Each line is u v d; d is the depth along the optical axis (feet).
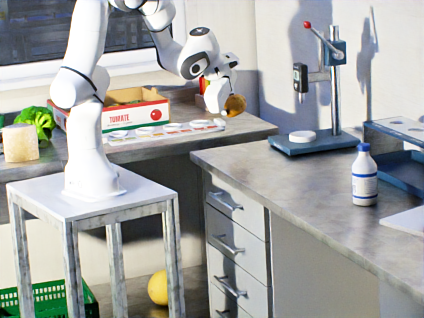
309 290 11.818
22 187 12.257
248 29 15.603
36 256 15.228
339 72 12.585
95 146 11.827
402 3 11.989
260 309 11.877
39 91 14.720
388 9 12.276
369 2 12.635
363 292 12.072
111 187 11.732
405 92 12.207
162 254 15.905
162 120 14.273
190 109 15.038
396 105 12.425
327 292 11.905
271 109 15.565
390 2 12.214
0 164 12.886
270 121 15.656
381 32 12.490
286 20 14.700
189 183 15.807
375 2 12.512
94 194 11.665
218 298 13.026
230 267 12.517
